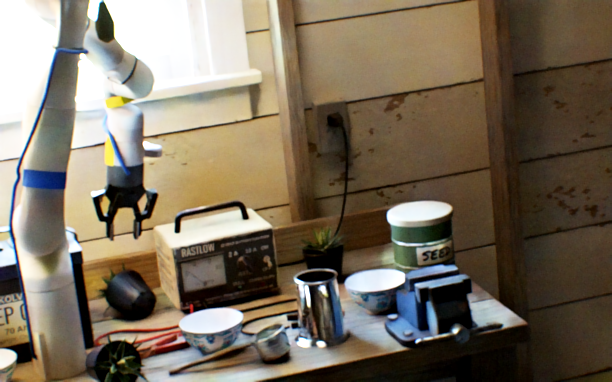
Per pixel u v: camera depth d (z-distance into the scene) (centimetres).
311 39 296.7
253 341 242.3
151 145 268.6
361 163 306.5
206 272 269.1
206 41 290.9
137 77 254.0
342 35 298.5
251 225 273.7
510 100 303.4
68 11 227.4
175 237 271.3
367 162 306.8
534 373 332.0
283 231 293.3
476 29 307.1
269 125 298.4
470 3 305.2
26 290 241.6
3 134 281.7
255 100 296.3
